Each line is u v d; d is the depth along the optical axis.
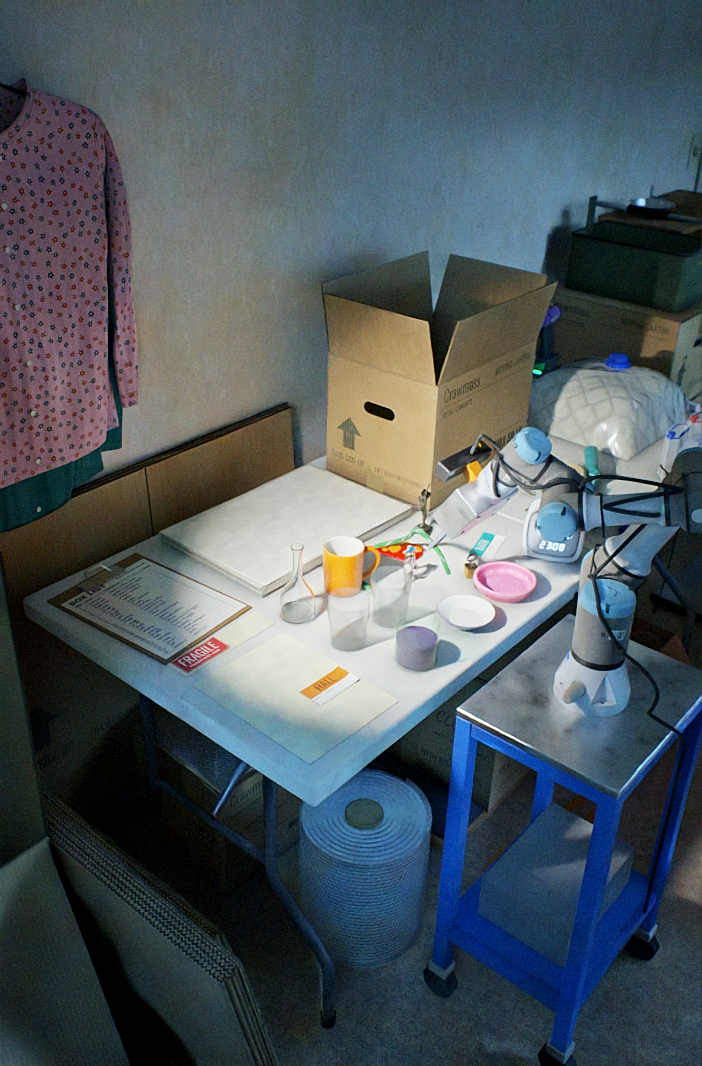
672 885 2.333
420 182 2.628
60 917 1.568
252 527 2.161
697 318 3.052
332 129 2.318
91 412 1.899
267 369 2.427
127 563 2.073
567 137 3.098
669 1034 2.012
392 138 2.486
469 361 2.197
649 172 3.594
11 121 1.617
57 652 2.149
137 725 2.307
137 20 1.844
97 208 1.752
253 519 2.191
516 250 3.096
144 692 1.778
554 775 1.630
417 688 1.751
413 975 2.114
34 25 1.700
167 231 2.059
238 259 2.234
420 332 2.090
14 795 1.573
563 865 1.960
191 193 2.072
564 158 3.127
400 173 2.554
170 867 2.344
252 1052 1.486
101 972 1.919
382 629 1.900
